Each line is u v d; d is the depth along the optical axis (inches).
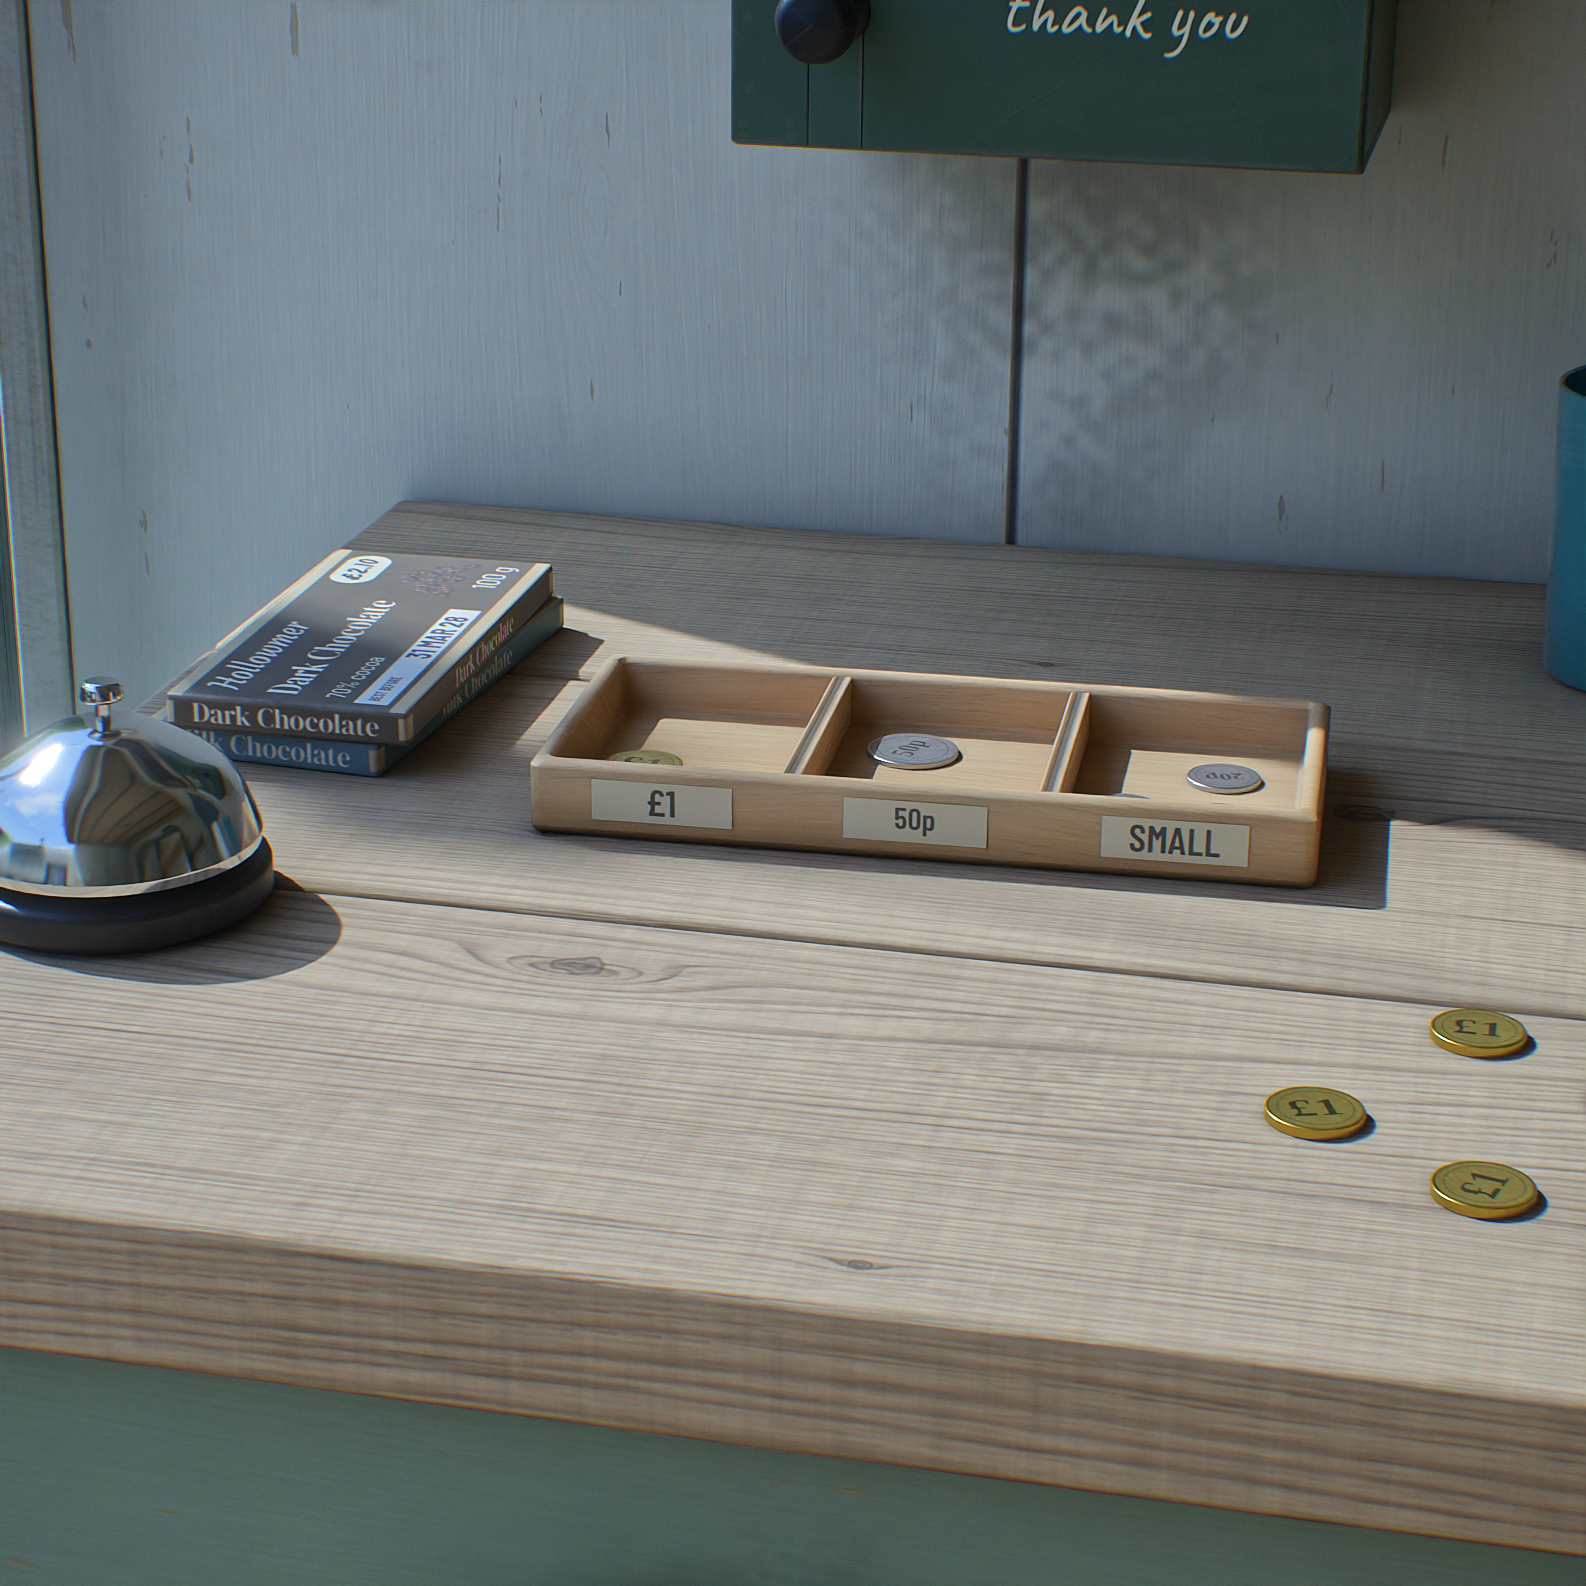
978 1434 28.15
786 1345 28.28
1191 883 36.79
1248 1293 28.32
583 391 49.75
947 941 35.24
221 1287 29.39
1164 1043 32.94
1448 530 47.49
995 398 48.35
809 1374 28.32
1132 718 40.18
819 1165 30.45
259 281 50.33
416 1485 30.50
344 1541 30.89
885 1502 29.42
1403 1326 27.83
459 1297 28.86
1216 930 35.57
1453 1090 32.01
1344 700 42.50
